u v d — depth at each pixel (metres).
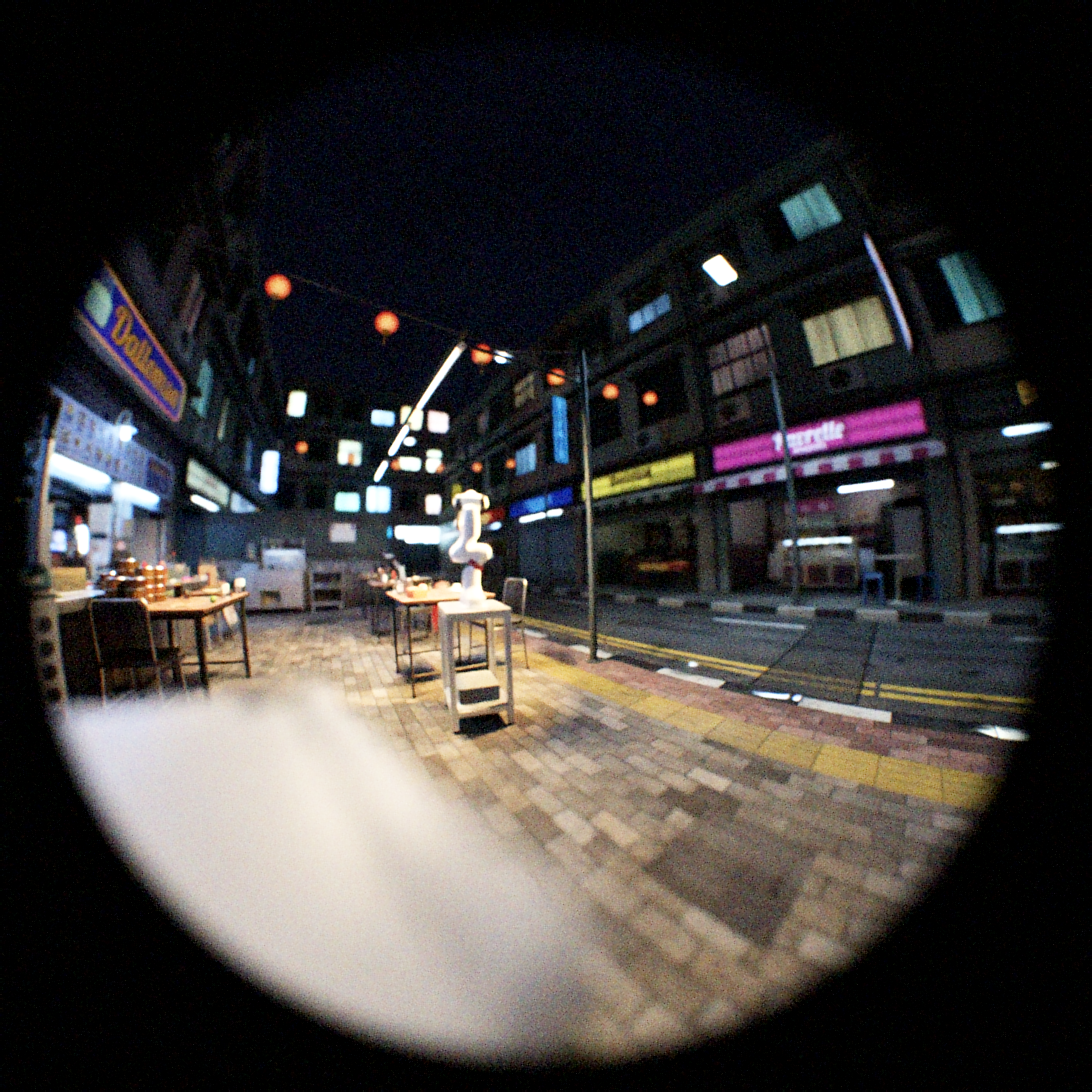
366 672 2.794
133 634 1.119
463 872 0.139
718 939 0.509
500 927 0.105
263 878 0.105
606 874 0.805
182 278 3.388
